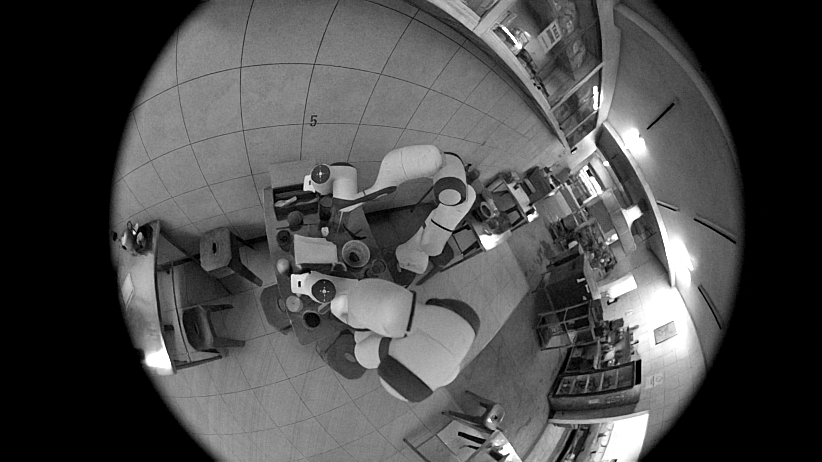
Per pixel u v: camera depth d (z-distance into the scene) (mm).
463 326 272
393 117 909
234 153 489
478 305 2145
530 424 1409
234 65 197
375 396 1069
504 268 2780
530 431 1319
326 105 631
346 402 921
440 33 505
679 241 1068
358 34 394
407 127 1035
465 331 267
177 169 239
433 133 1202
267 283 1086
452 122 1167
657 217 1866
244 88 305
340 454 534
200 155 330
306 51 354
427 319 281
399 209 2186
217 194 555
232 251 669
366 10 307
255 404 462
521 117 1424
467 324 278
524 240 3621
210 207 562
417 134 1138
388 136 1034
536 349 2289
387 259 1350
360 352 427
